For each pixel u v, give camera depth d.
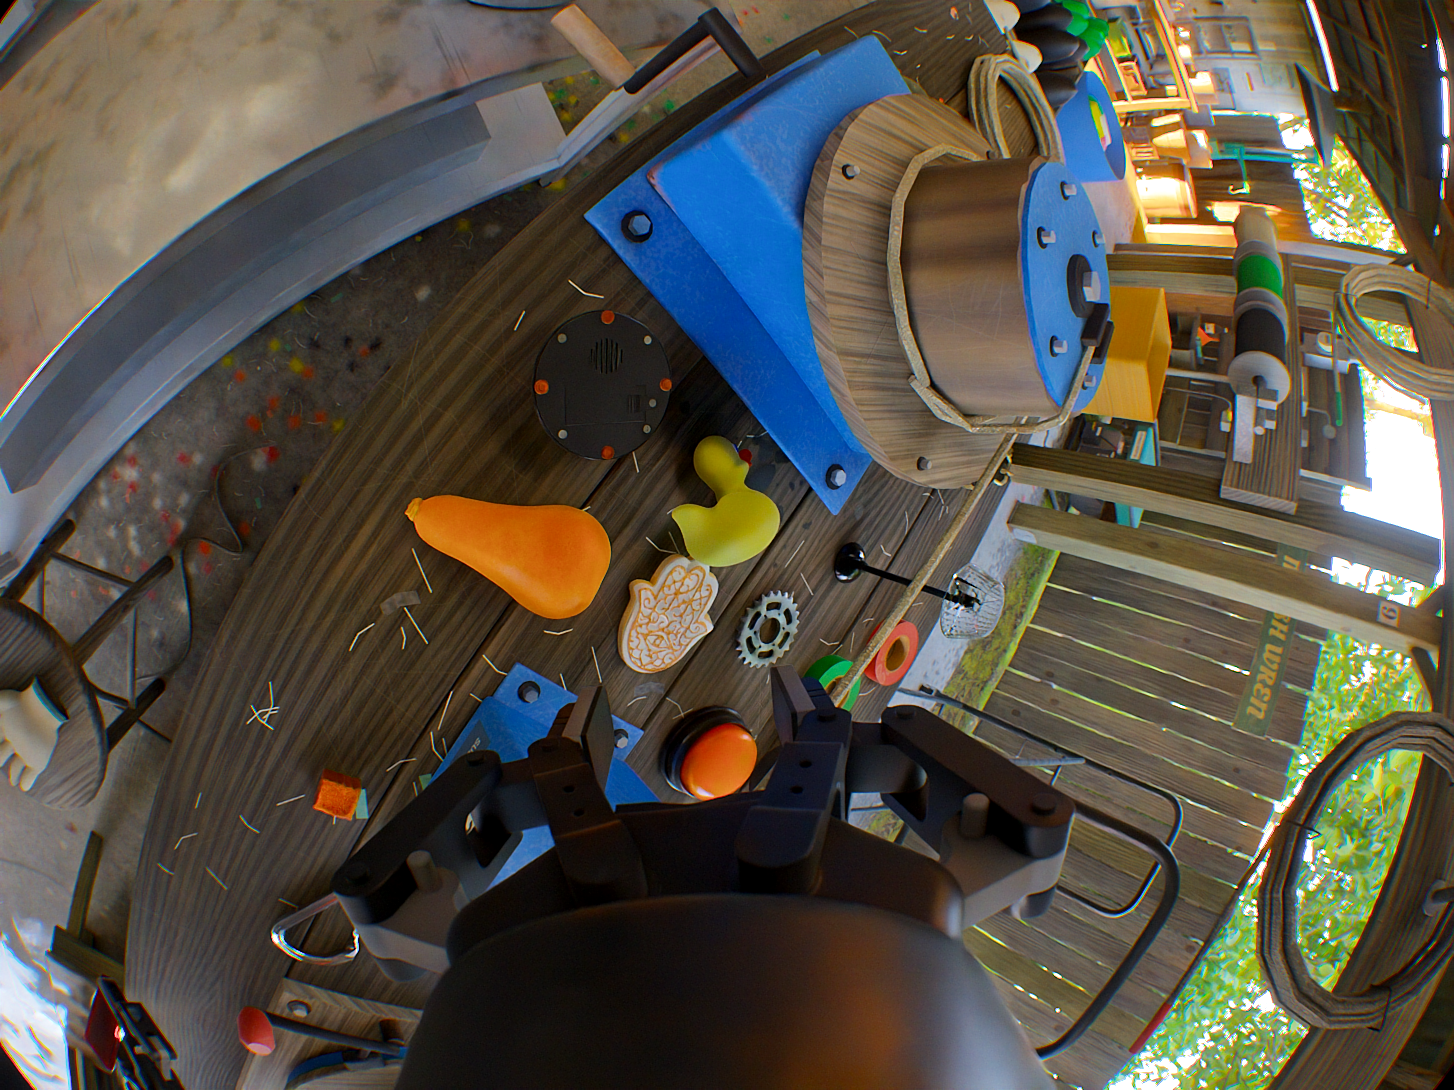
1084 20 1.185
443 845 0.091
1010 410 0.338
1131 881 1.716
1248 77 3.105
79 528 0.519
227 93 0.211
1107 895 1.748
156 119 0.173
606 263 0.331
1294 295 0.468
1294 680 1.651
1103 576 2.686
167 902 0.190
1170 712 2.049
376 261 0.820
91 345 0.369
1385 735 0.184
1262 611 1.940
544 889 0.076
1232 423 0.476
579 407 0.306
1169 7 1.748
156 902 0.182
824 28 0.377
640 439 0.335
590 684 0.394
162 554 0.660
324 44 0.248
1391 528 0.291
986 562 2.415
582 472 0.357
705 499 0.420
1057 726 2.401
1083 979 1.555
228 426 0.715
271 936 0.249
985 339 0.290
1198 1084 2.074
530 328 0.313
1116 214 3.005
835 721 0.128
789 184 0.283
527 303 0.308
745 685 0.490
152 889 0.182
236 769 0.238
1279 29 2.080
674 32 0.435
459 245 0.909
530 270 0.303
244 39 0.195
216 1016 0.197
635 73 0.346
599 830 0.081
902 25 0.431
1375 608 1.074
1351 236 4.515
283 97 0.248
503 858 0.111
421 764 0.323
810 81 0.272
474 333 0.293
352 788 0.280
